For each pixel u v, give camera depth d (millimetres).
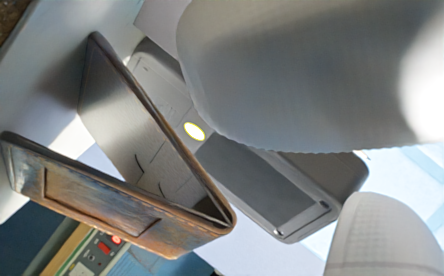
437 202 685
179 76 334
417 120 80
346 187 340
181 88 340
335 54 75
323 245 719
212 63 80
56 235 2560
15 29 173
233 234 744
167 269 3277
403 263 84
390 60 75
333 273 84
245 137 85
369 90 77
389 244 86
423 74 76
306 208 356
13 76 194
